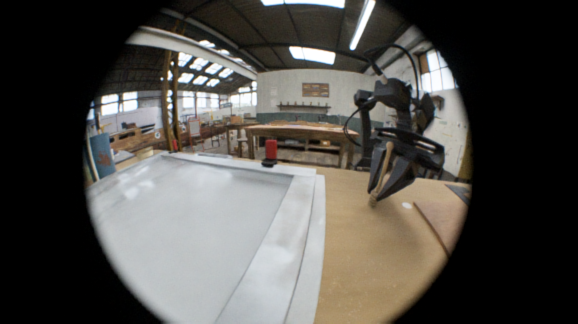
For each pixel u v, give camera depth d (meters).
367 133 0.406
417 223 0.108
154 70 7.077
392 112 2.347
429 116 0.113
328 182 0.259
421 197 0.160
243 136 7.053
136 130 2.795
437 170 0.081
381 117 3.156
